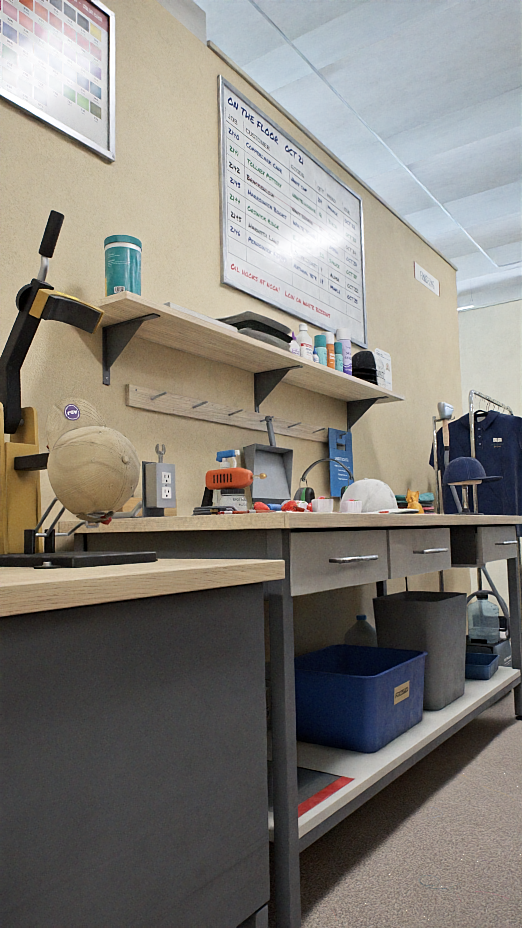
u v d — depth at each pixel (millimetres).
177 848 1134
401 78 4547
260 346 2333
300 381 2889
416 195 6159
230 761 1265
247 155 2781
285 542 1470
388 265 3940
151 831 1088
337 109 4868
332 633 3109
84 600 958
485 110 4794
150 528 1645
